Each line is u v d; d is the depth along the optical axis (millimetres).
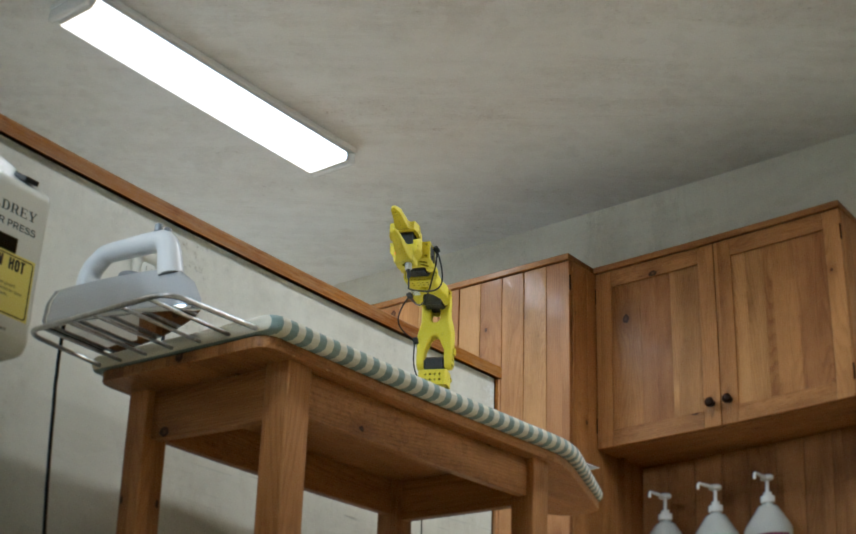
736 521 3977
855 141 4355
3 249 1391
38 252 1432
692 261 4190
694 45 3945
